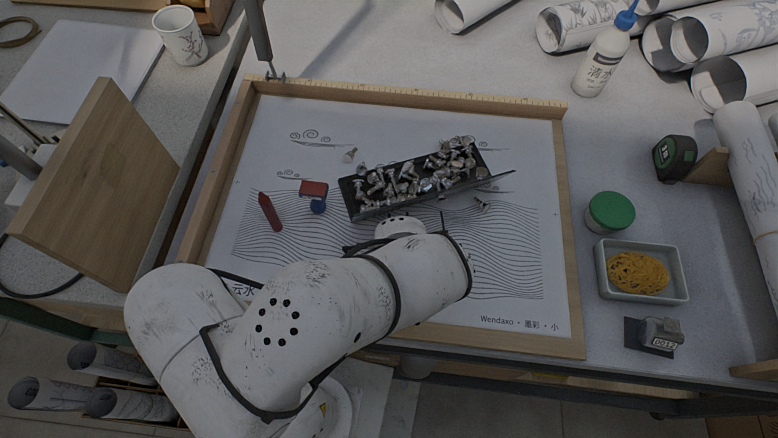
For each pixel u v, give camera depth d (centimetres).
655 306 61.5
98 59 81.1
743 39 68.4
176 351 29.7
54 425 122.8
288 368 26.8
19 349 132.8
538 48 86.7
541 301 60.5
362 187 68.4
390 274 35.7
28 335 134.8
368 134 74.7
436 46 87.0
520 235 65.4
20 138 73.4
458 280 40.1
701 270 64.1
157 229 65.5
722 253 65.4
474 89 81.4
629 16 67.1
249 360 27.1
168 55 82.9
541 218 66.8
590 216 65.6
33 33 85.1
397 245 38.9
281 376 26.9
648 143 75.3
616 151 74.5
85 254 51.4
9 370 129.8
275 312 27.1
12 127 74.5
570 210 67.5
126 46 82.8
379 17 91.2
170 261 64.8
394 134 74.7
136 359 94.9
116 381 108.2
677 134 76.2
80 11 89.0
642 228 67.4
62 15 88.4
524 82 82.2
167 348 29.9
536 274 62.4
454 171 67.9
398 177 68.9
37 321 102.5
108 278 55.9
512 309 60.0
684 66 77.7
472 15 84.4
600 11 80.1
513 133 74.8
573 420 123.2
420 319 39.0
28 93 77.0
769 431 102.5
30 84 78.1
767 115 78.2
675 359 58.0
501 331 58.6
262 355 26.8
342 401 65.6
